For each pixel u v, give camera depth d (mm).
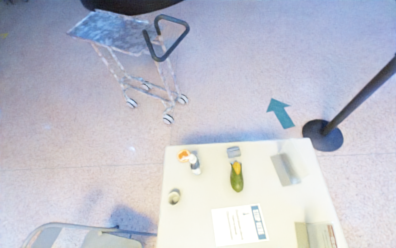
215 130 1851
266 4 2842
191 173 917
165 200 869
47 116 2270
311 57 2168
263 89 2028
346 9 2522
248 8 2854
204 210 824
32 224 1626
